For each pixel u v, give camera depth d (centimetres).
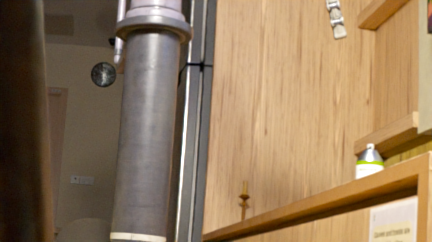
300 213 145.4
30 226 35.2
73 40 805.0
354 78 265.2
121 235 156.4
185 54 285.6
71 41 809.2
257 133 265.9
